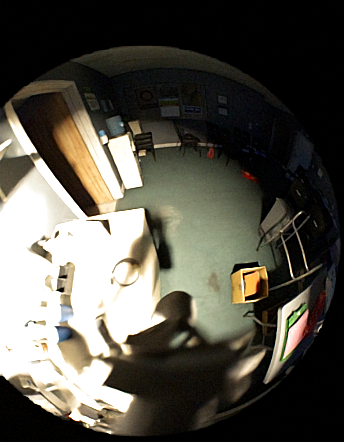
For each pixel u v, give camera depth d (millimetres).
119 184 1897
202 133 2333
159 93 1372
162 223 1577
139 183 1975
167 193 1839
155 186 1984
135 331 70
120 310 357
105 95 981
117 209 1885
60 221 700
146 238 577
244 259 1108
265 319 649
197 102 1432
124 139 1257
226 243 1257
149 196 1881
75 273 456
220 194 1634
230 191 1629
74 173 1448
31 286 419
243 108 996
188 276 1193
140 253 443
